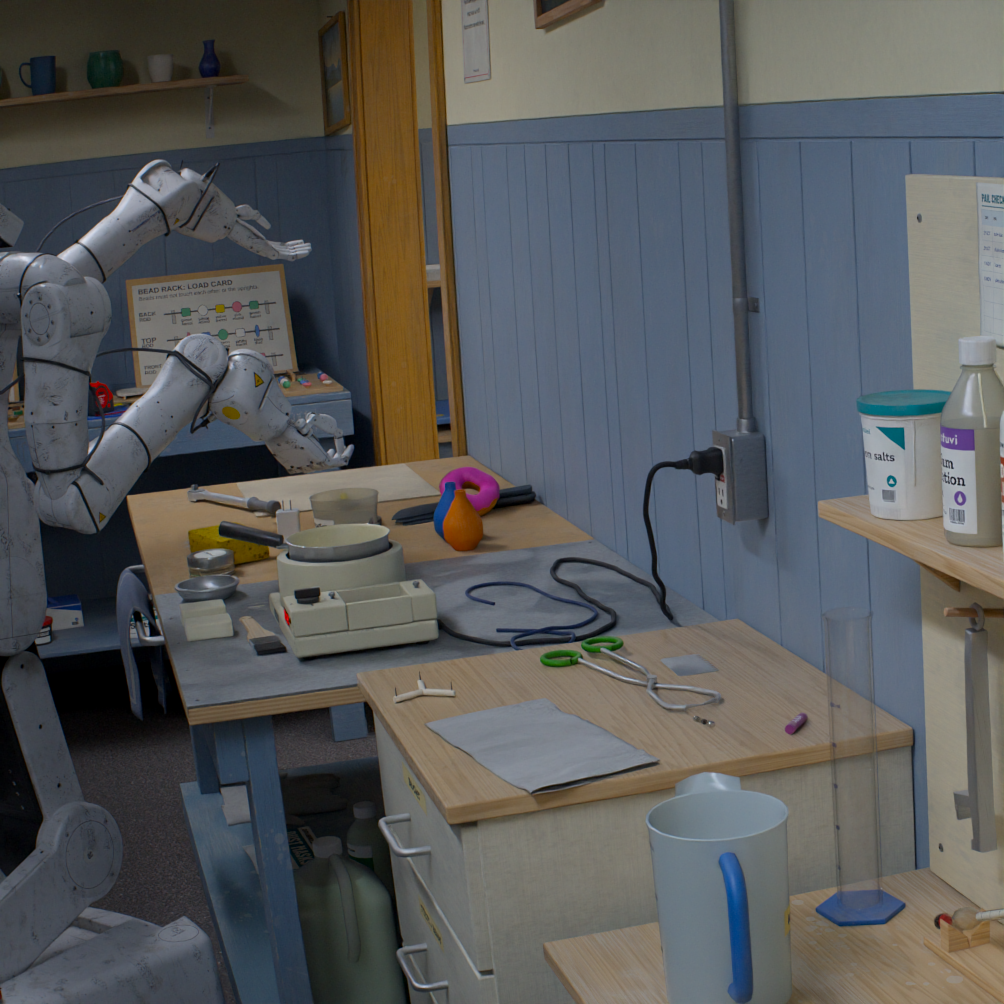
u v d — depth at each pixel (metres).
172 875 3.974
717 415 2.452
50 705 2.715
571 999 1.896
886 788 2.003
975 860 1.862
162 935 2.748
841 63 1.981
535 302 3.240
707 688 2.163
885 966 1.752
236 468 5.339
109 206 5.077
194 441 4.590
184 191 3.049
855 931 1.834
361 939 2.535
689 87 2.417
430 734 2.028
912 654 1.985
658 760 1.908
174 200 3.039
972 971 1.710
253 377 2.768
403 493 3.466
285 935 2.330
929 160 1.821
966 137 1.753
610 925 1.901
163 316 5.016
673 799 1.703
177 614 2.652
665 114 2.514
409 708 2.121
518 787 1.852
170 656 2.473
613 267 2.800
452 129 3.715
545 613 2.597
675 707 2.075
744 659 2.272
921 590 1.909
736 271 2.277
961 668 1.845
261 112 5.213
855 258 2.007
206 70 5.019
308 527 3.218
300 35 5.222
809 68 2.059
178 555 3.037
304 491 3.527
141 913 3.761
